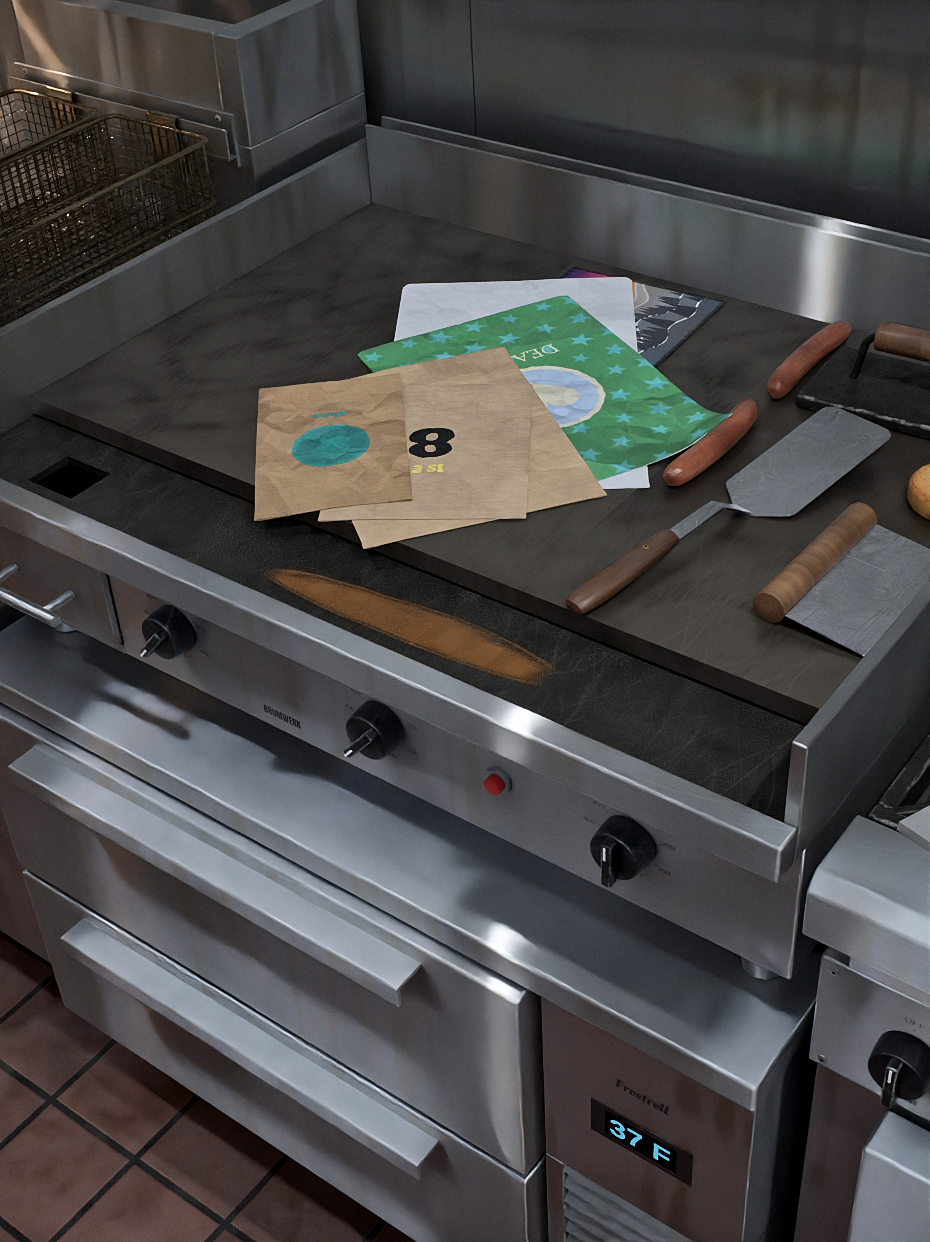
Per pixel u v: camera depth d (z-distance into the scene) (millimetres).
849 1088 1246
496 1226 1566
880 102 1555
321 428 1518
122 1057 2099
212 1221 1905
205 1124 2011
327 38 1823
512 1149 1463
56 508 1432
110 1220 1913
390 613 1326
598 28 1702
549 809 1259
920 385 1499
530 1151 1463
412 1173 1538
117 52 1834
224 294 1760
